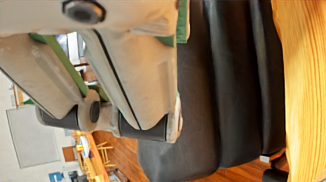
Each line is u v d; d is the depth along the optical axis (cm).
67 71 6.4
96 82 417.3
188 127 47.1
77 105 7.8
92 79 486.0
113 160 450.0
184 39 14.3
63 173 551.6
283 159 64.6
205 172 49.6
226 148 52.5
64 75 6.3
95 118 8.5
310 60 33.9
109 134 438.5
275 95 53.7
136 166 340.5
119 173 430.9
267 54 53.0
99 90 9.2
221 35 49.7
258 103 53.4
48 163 562.6
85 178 243.8
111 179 447.0
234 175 163.5
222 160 53.1
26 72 5.3
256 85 53.1
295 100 37.8
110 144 445.9
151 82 5.2
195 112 47.4
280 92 53.8
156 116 6.9
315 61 33.1
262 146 56.2
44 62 5.5
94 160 214.5
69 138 585.7
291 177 39.6
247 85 51.9
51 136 569.1
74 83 6.9
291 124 39.1
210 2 48.8
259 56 53.9
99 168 200.9
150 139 7.9
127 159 371.2
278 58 53.1
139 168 331.1
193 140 47.6
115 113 7.6
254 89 52.7
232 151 52.6
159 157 46.5
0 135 492.2
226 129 51.7
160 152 46.4
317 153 34.4
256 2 51.9
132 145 338.6
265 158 62.6
